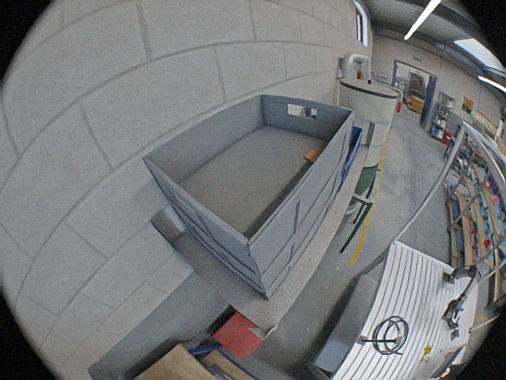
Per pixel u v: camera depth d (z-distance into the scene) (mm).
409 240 1666
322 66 964
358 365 461
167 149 329
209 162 433
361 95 812
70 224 240
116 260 382
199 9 278
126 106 288
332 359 844
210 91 456
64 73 122
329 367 790
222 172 395
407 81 6731
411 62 2879
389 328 555
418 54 2473
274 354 1119
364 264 1641
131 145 338
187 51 338
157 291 565
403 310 609
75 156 223
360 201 1226
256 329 279
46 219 173
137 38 219
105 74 209
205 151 416
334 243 1924
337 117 379
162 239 519
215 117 396
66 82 138
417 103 4843
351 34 1273
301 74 800
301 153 413
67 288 220
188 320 850
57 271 196
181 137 346
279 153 422
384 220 1993
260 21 442
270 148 444
